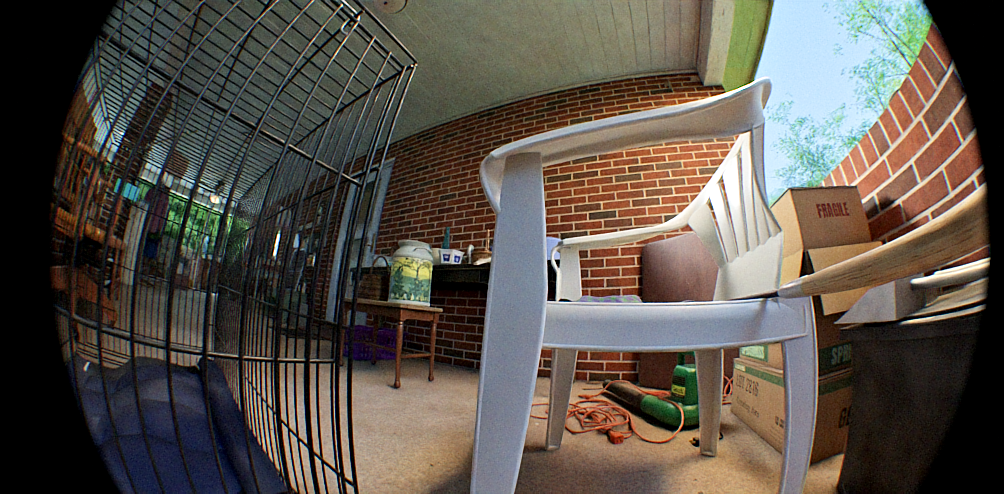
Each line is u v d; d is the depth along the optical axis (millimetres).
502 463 267
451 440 721
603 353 1669
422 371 1723
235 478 154
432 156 2819
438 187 2641
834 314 369
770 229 357
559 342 321
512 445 272
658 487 425
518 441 272
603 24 1677
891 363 122
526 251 341
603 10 1553
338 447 164
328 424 632
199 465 115
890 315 142
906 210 219
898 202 251
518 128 2453
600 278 1817
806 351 221
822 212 453
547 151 406
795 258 478
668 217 1731
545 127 2340
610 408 1048
